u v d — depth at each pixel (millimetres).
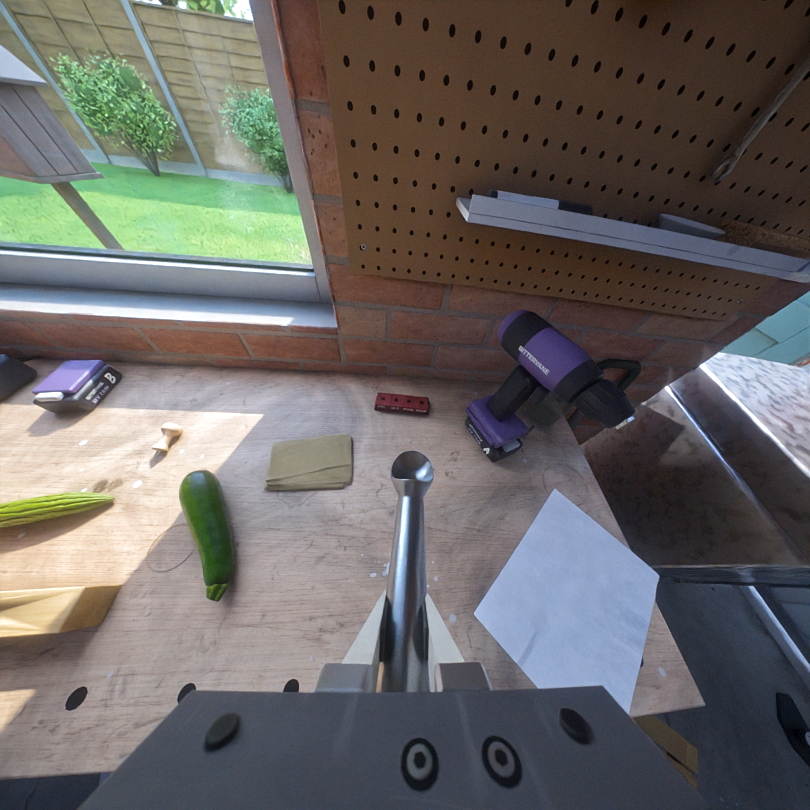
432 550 344
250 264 453
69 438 378
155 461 373
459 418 505
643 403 743
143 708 220
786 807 730
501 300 413
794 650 1008
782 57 191
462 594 314
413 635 106
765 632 1040
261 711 51
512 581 329
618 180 261
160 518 324
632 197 274
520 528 377
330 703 53
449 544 351
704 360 542
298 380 520
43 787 604
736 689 906
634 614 319
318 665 256
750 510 466
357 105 213
